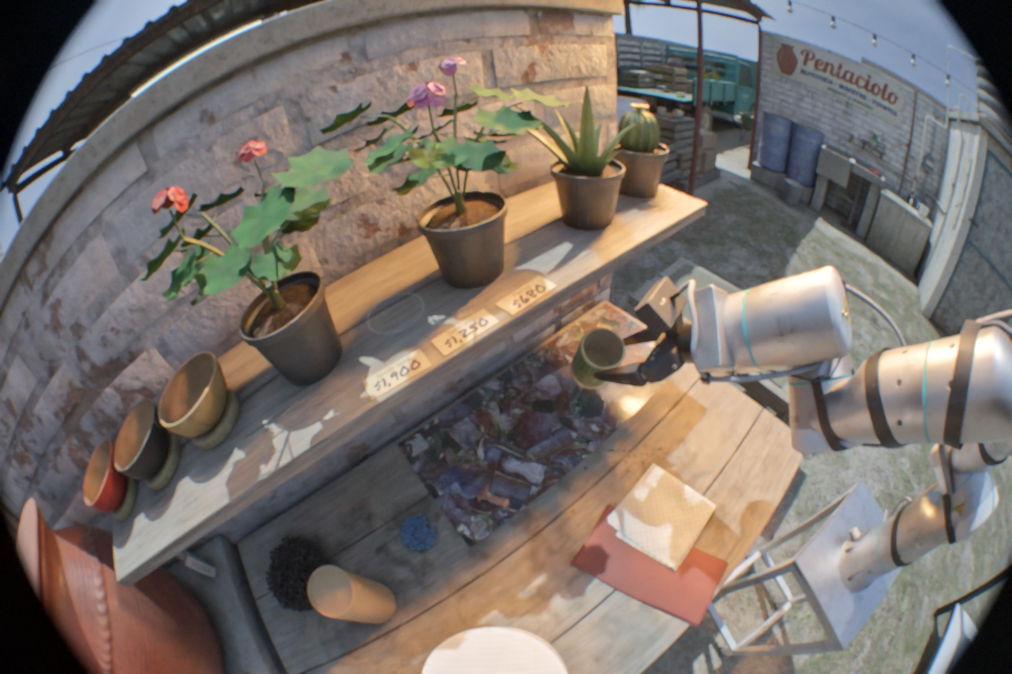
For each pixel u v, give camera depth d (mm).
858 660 471
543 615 466
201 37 1039
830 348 260
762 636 802
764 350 325
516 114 305
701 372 385
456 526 590
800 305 279
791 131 2965
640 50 4971
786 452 591
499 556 547
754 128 3514
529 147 582
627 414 720
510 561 539
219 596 410
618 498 599
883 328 1743
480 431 729
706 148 3389
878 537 350
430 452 703
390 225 505
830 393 306
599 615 454
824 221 2931
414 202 509
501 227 399
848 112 2235
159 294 297
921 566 586
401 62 366
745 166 4087
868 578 337
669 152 3054
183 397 302
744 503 542
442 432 735
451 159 279
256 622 424
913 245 1974
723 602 961
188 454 287
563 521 583
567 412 741
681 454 640
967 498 136
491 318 392
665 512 561
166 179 239
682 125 3029
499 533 578
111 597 122
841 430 277
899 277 2163
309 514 609
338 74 325
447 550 560
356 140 399
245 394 349
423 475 668
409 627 455
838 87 2130
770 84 2945
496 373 876
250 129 291
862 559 369
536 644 373
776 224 2839
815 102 2565
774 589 931
